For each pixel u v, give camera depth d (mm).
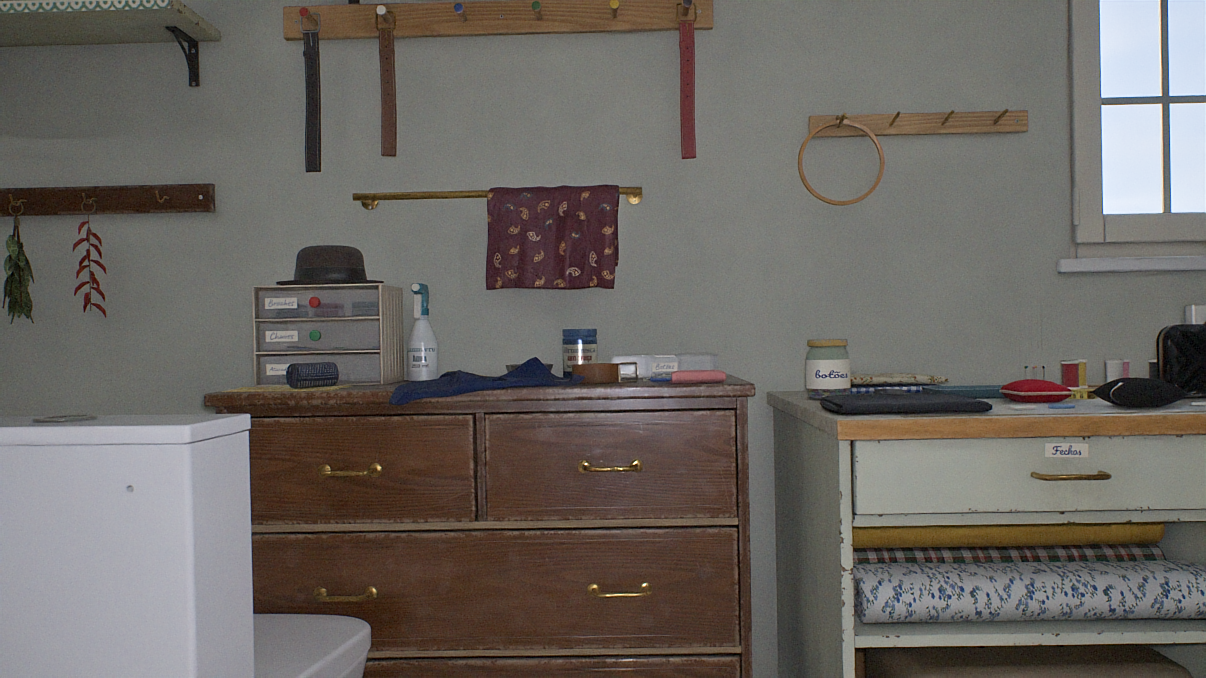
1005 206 1957
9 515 969
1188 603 1383
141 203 1973
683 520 1611
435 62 1978
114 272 1995
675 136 1969
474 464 1605
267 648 1358
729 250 1969
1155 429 1317
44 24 1857
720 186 1968
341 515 1607
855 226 1963
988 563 1499
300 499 1608
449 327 1982
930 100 1958
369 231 1984
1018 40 1954
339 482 1607
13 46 1990
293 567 1609
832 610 1423
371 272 1984
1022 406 1418
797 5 1962
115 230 1994
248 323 1990
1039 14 1953
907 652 1486
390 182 1982
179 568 952
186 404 1994
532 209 1887
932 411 1424
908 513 1363
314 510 1608
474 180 1978
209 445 988
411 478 1604
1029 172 1955
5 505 969
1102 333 1955
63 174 1996
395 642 1607
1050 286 1956
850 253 1964
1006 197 1957
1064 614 1396
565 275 1878
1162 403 1407
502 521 1617
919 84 1959
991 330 1959
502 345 1980
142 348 1995
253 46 1986
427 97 1979
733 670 1596
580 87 1973
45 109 1995
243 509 1062
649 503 1597
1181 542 1571
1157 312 1952
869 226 1963
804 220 1965
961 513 1359
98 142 1994
